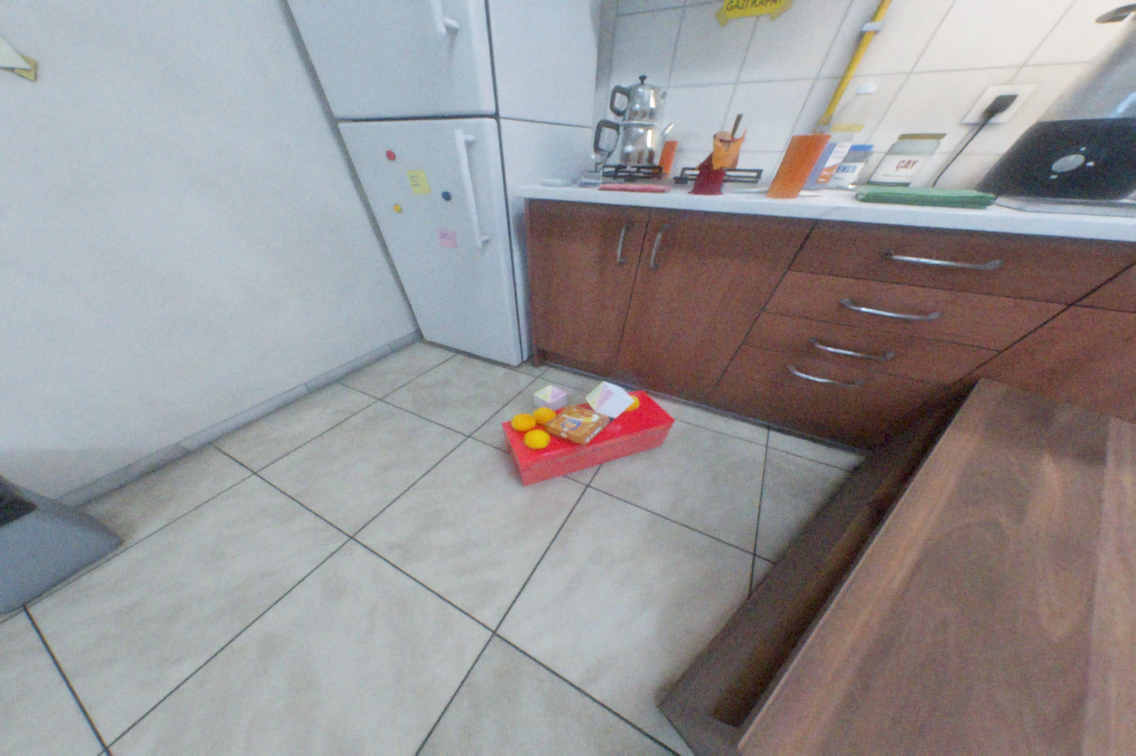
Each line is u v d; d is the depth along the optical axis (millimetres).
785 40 871
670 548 827
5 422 750
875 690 309
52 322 747
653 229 844
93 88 670
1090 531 440
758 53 907
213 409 1079
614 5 971
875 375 850
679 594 741
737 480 999
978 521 451
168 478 990
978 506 470
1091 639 342
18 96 612
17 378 739
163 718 575
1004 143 830
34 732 560
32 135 638
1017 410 646
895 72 829
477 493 955
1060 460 542
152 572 771
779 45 881
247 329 1066
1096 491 493
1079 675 319
